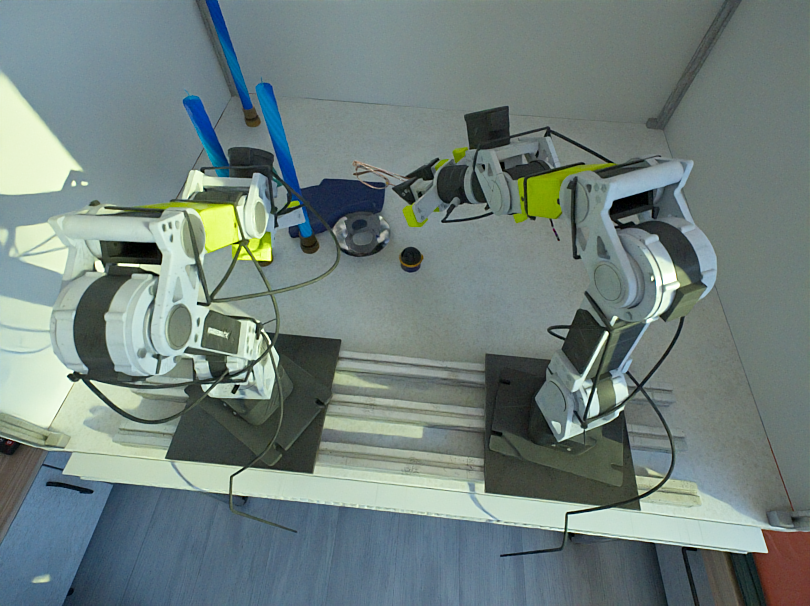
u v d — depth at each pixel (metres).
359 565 1.217
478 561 1.227
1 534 0.902
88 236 0.313
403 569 1.214
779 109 0.691
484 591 1.191
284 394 0.612
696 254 0.326
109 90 0.692
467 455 0.628
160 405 0.659
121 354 0.301
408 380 0.684
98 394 0.348
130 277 0.321
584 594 1.192
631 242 0.333
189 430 0.604
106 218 0.311
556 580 1.208
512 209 0.495
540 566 1.225
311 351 0.672
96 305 0.299
